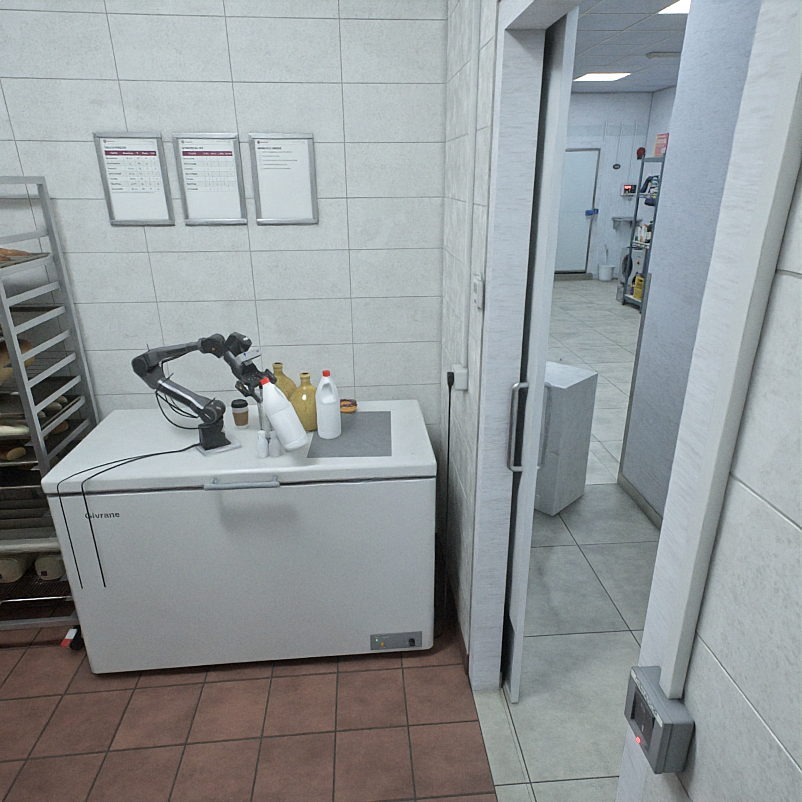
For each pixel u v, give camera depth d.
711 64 2.564
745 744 0.582
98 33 2.066
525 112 1.468
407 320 2.522
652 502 3.194
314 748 1.952
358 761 1.908
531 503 1.801
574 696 2.137
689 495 0.673
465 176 1.892
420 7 2.112
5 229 2.269
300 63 2.144
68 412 2.289
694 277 2.727
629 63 7.046
